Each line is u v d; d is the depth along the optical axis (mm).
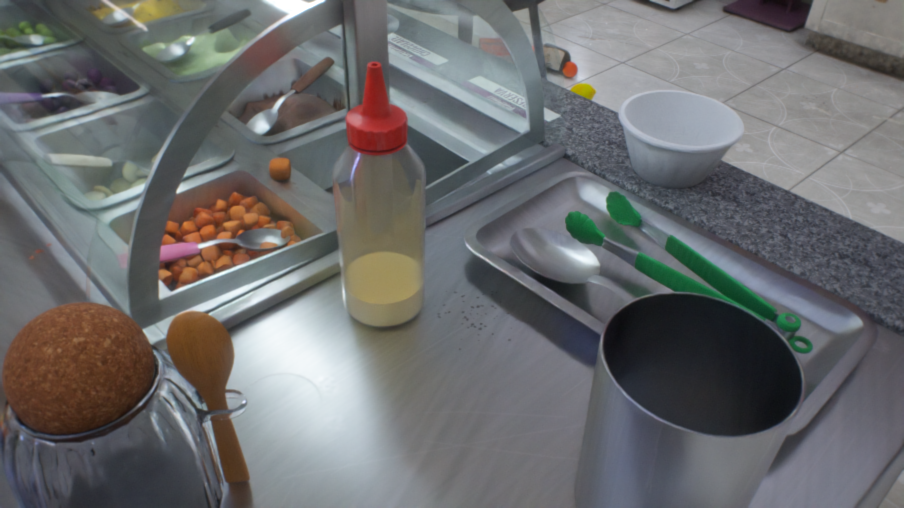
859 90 2937
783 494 470
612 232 674
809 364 554
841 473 484
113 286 557
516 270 602
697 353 441
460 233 671
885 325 592
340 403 517
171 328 379
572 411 517
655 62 3096
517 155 777
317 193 721
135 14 1090
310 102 930
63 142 801
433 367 545
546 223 683
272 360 546
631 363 448
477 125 825
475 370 544
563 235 641
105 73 948
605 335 402
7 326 567
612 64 3072
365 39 525
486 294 608
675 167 699
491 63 937
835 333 578
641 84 2937
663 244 644
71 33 989
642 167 724
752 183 737
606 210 696
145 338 382
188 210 725
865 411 524
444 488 467
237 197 734
